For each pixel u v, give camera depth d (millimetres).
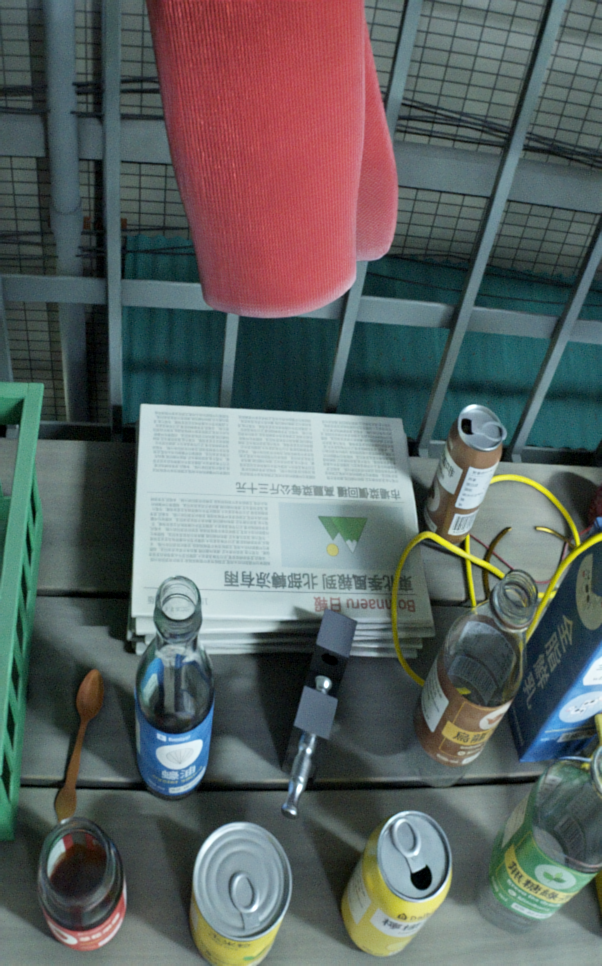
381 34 2894
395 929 606
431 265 3576
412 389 3419
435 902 588
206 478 815
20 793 694
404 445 871
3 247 3385
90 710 739
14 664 747
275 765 742
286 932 672
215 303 379
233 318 826
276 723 762
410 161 3178
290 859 702
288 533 798
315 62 315
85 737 728
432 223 3468
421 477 925
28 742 718
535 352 3550
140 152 3071
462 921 695
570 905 713
